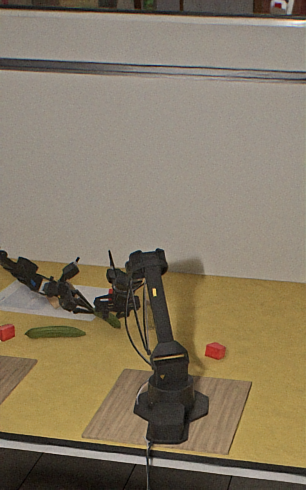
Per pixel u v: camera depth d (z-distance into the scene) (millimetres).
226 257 3038
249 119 2753
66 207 3052
